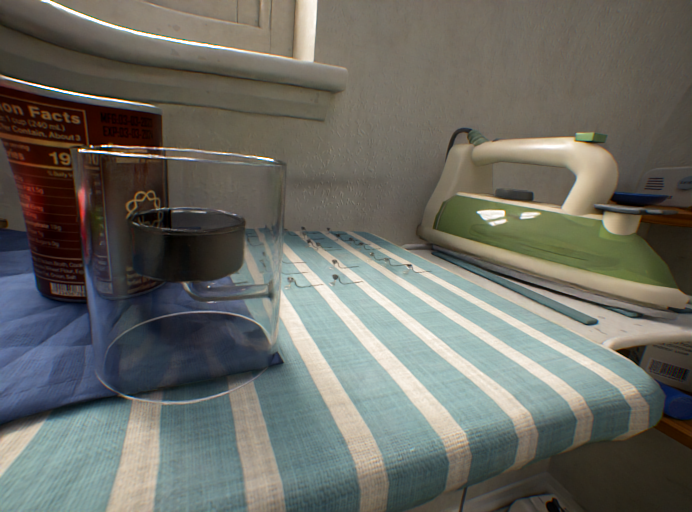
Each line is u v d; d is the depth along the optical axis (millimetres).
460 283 307
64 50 354
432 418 142
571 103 647
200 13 501
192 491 104
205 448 118
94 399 132
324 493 112
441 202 473
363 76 490
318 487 112
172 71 389
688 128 730
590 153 334
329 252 370
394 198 564
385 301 253
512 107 599
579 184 342
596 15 608
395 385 160
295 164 489
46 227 192
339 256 359
